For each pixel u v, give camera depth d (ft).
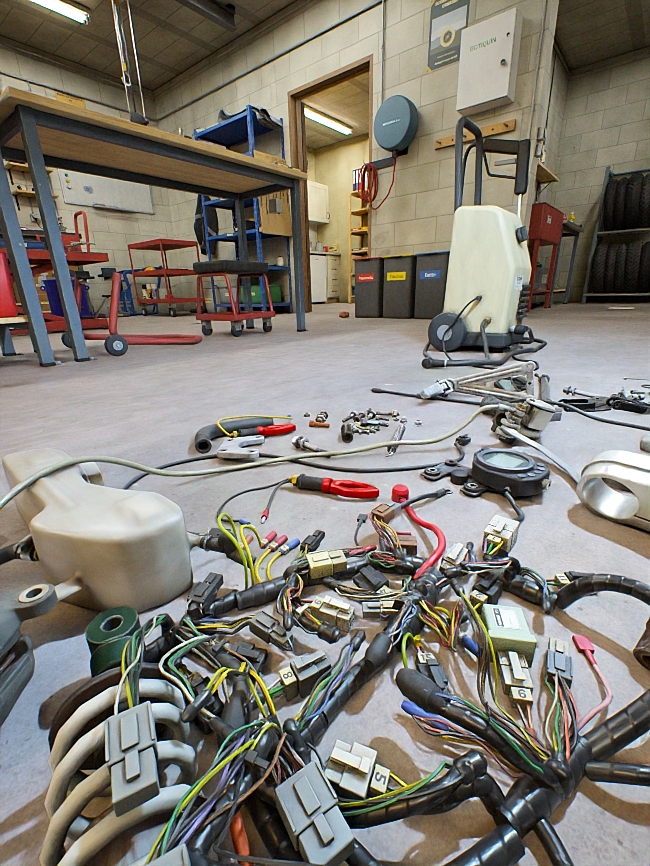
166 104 16.421
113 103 15.683
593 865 0.571
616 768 0.636
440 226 10.937
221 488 1.706
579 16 12.736
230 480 1.776
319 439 2.237
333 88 16.875
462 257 4.831
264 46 12.813
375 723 0.766
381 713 0.784
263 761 0.533
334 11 11.123
